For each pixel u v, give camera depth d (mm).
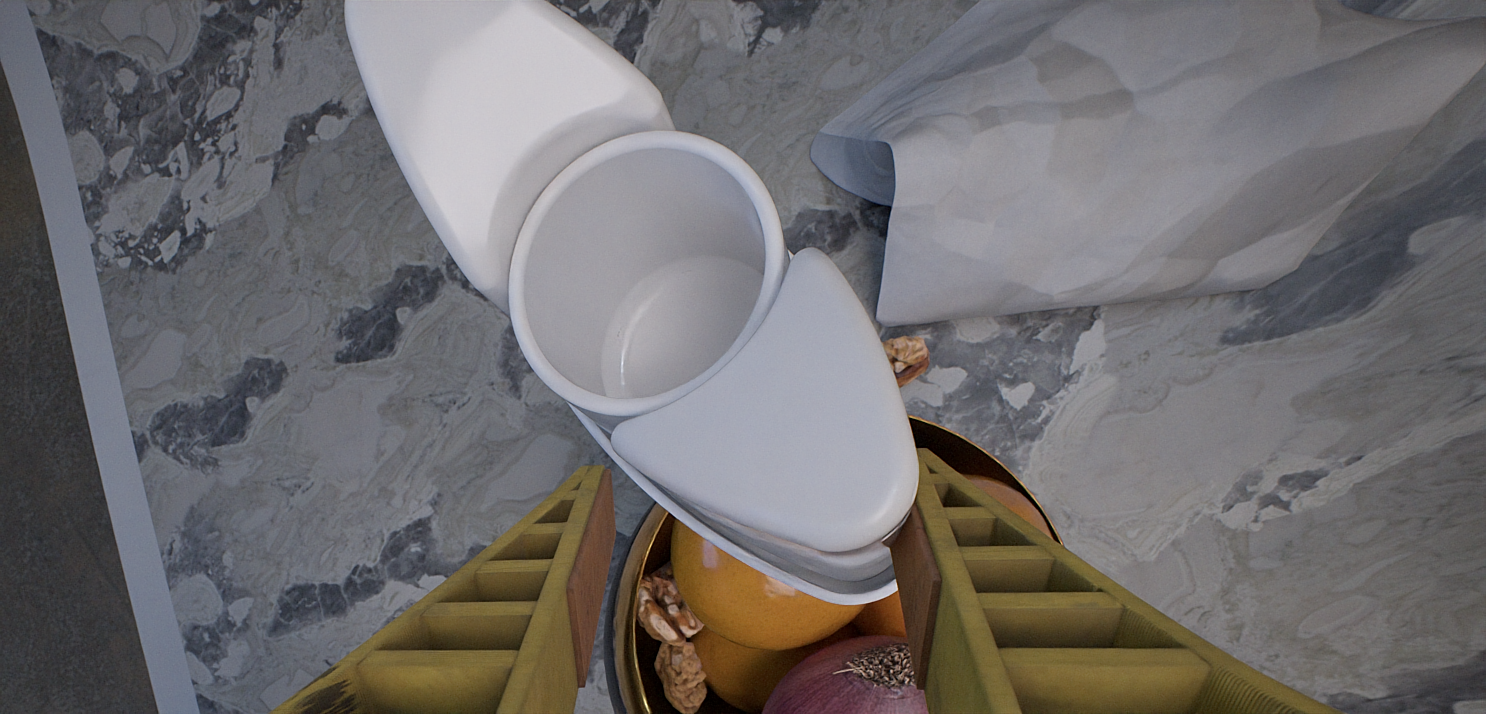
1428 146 356
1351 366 363
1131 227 338
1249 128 322
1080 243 344
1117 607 96
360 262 476
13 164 1385
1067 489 394
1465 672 367
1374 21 330
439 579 486
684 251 184
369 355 481
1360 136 325
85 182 519
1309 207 338
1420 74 320
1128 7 338
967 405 402
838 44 397
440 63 137
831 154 393
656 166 149
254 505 513
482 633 116
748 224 157
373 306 477
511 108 139
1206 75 323
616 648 324
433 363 472
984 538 118
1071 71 331
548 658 108
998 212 338
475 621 115
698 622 356
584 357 185
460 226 147
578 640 123
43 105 524
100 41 504
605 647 338
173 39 491
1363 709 374
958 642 98
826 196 407
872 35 393
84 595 1448
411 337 473
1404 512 364
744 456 126
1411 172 356
